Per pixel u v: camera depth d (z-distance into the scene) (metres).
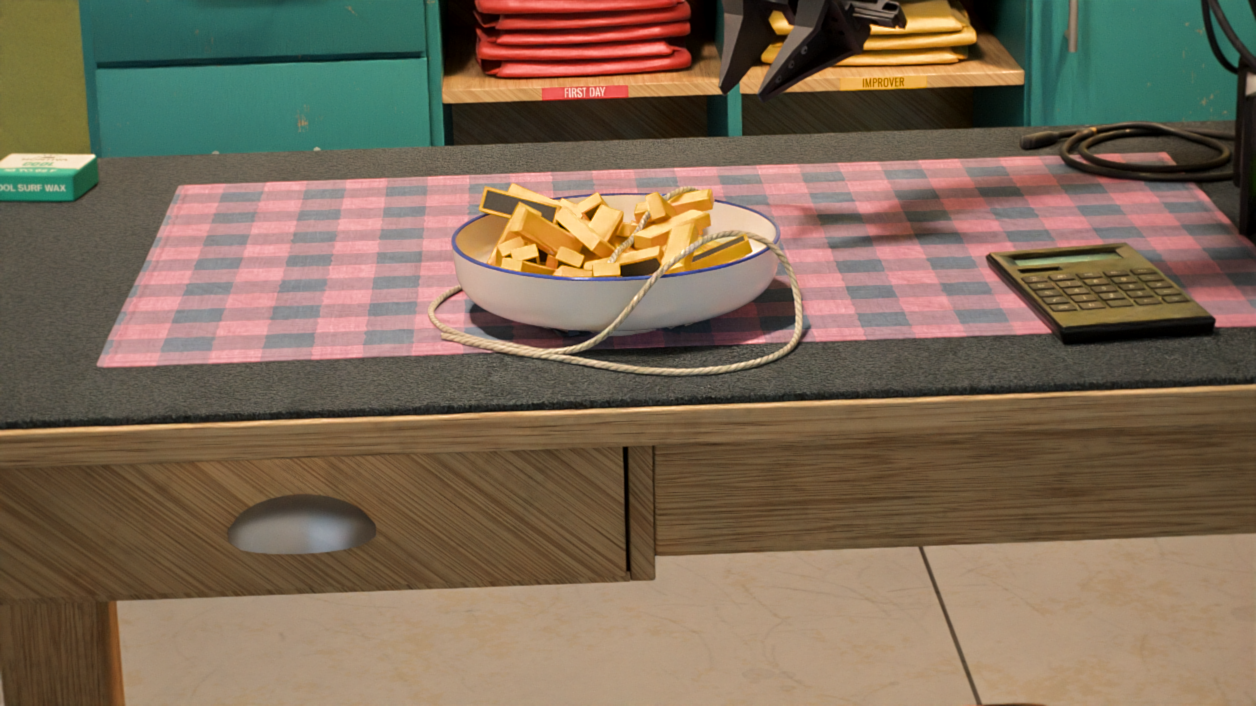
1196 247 2.049
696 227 1.889
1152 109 3.669
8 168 2.273
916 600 3.526
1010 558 3.650
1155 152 2.328
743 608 3.516
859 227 2.124
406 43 3.609
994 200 2.190
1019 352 1.827
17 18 4.048
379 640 3.449
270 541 1.772
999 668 3.324
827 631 3.441
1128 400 1.766
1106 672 3.305
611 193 2.027
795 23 2.012
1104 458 1.820
